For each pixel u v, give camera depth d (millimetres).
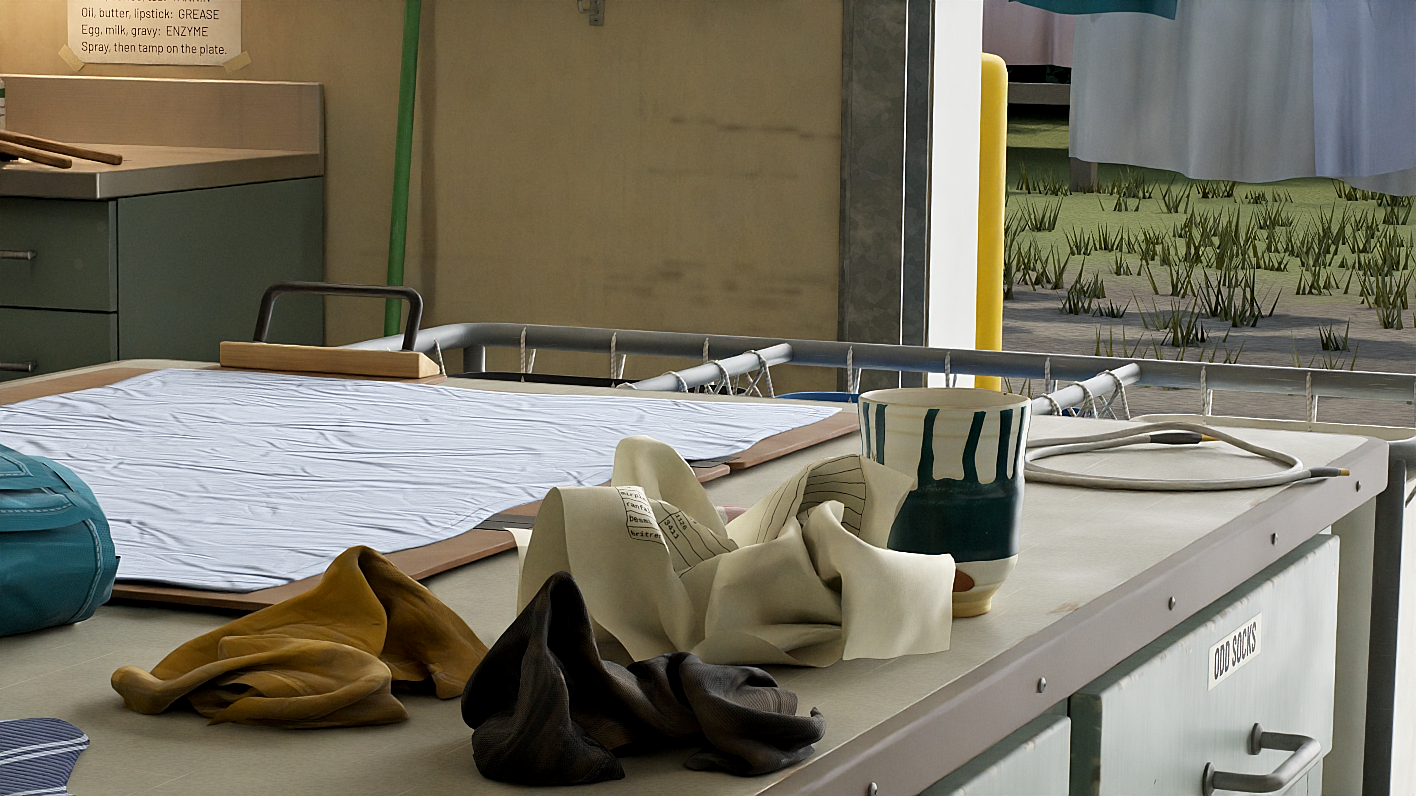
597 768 1264
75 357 4590
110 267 4556
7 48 5269
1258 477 2021
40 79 5220
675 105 4856
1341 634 2415
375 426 2163
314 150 5053
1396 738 2474
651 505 1510
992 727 1471
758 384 4854
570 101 4917
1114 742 1724
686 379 2750
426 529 1767
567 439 2113
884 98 4627
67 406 2242
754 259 4836
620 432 2147
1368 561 2412
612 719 1297
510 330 3065
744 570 1464
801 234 4805
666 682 1321
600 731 1292
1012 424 1583
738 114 4821
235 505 1842
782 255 4819
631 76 4877
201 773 1275
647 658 1477
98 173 4511
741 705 1288
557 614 1312
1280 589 2045
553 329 3051
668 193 4875
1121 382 2775
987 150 5193
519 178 4961
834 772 1296
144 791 1246
